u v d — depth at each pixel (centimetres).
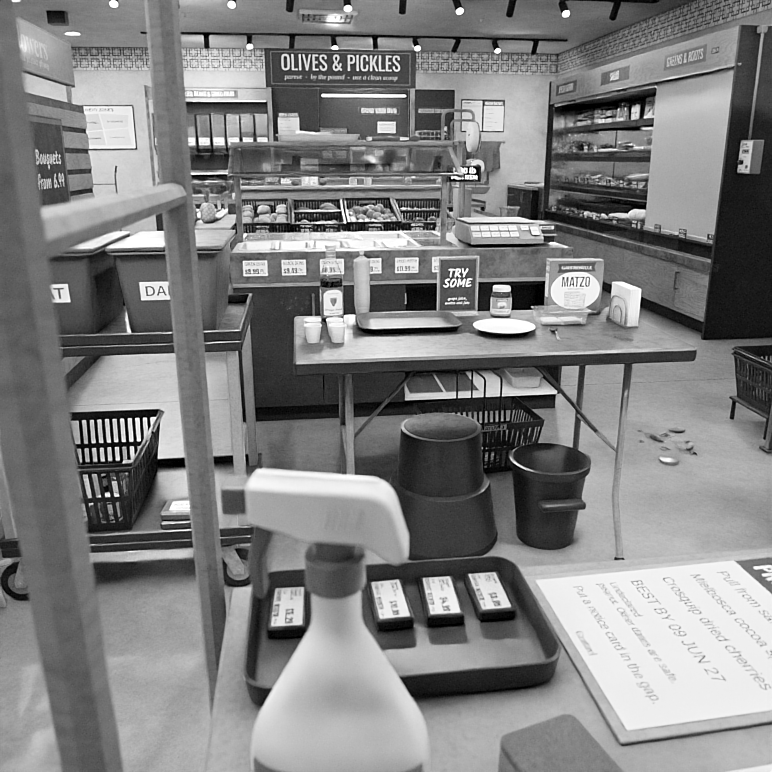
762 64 468.6
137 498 221.0
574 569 77.2
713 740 54.1
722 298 514.2
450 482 230.7
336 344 214.6
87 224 31.7
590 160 815.2
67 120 421.6
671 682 59.7
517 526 248.2
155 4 55.5
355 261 243.8
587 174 848.9
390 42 938.9
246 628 67.5
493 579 72.8
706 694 58.2
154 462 248.0
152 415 250.4
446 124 1047.2
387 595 70.1
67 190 414.5
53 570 27.7
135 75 975.3
